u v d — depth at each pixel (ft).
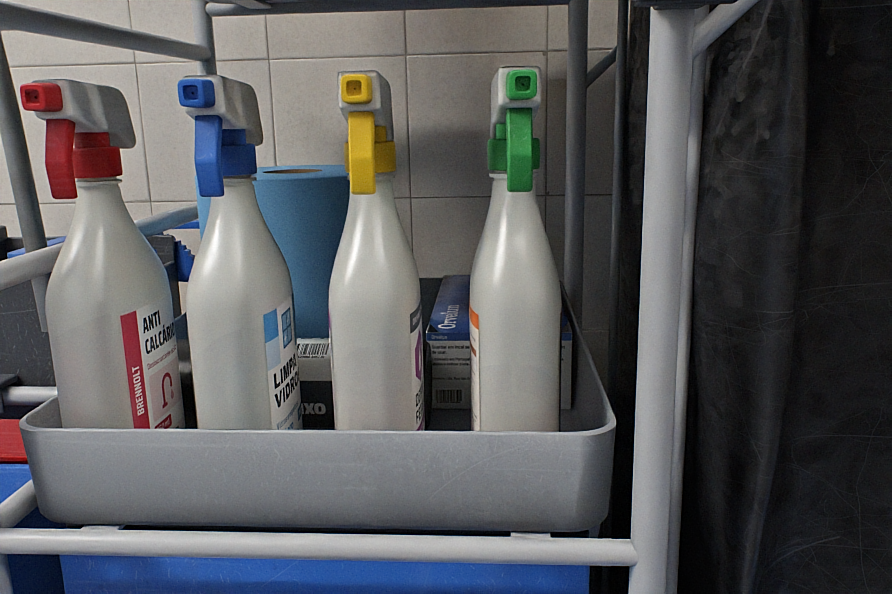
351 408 1.571
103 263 1.594
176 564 1.679
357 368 1.547
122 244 1.644
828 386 1.643
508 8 3.142
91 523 1.639
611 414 1.587
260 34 3.237
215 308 1.540
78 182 1.616
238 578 1.676
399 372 1.561
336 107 3.285
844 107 1.551
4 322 2.419
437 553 1.511
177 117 3.344
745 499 1.524
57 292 1.569
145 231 2.292
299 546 1.533
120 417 1.633
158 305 1.741
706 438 1.681
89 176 1.609
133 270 1.654
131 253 1.663
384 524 1.583
